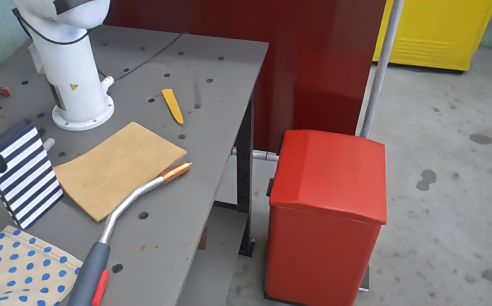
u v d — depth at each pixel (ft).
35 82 3.285
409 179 6.281
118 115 2.970
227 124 2.878
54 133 2.842
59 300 1.969
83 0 2.161
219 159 2.634
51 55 2.527
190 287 4.241
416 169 6.426
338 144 4.211
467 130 7.050
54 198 2.370
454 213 5.813
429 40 7.798
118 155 2.654
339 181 3.854
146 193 2.443
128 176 2.523
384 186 3.869
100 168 2.572
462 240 5.496
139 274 2.066
